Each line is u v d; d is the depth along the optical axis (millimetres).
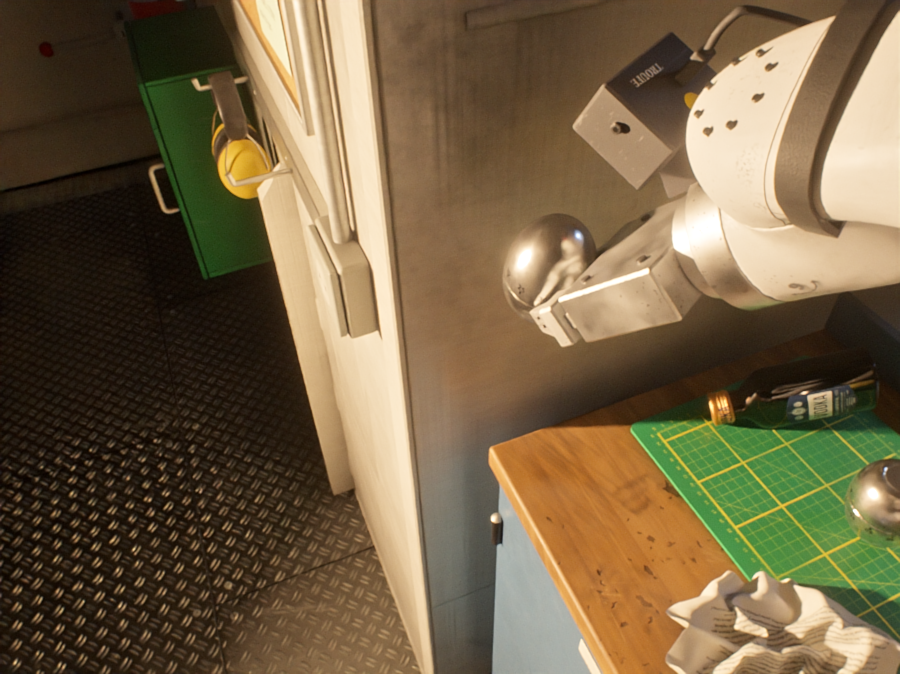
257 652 1422
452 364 673
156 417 1853
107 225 2456
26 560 1586
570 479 670
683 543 620
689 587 593
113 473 1738
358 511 1634
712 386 740
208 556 1573
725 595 579
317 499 1661
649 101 339
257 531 1610
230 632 1453
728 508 638
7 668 1423
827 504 636
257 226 1533
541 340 698
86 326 2106
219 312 2122
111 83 2516
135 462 1757
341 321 715
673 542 621
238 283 2210
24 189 2625
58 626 1478
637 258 388
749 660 533
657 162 340
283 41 681
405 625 1428
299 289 1216
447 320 632
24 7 2278
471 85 491
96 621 1482
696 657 540
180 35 1400
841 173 235
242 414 1848
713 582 573
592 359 750
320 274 727
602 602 587
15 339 2081
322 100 594
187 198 1433
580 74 517
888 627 560
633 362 781
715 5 521
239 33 1171
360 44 451
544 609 716
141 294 2195
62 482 1726
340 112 607
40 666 1423
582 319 414
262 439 1789
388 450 933
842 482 651
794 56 264
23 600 1521
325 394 1406
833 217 256
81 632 1467
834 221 283
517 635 859
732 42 549
